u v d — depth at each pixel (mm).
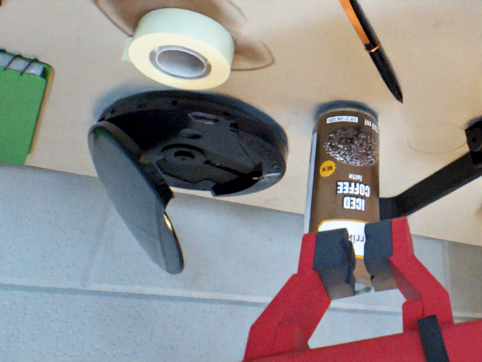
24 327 382
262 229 535
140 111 330
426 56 330
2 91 315
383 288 161
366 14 293
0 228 401
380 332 563
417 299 137
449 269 668
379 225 162
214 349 454
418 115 394
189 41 274
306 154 438
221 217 514
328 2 282
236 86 346
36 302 393
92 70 321
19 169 428
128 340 418
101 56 310
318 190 330
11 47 298
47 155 411
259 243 526
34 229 415
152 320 435
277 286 516
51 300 400
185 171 411
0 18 277
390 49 322
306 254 156
